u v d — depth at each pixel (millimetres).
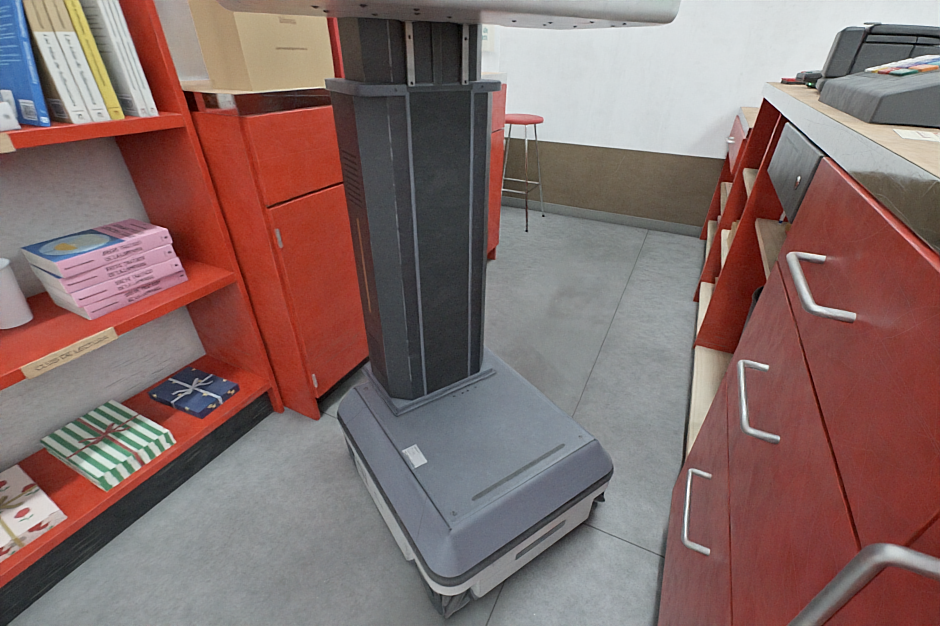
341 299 1244
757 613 390
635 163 2644
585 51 2479
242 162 895
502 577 855
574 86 2594
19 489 903
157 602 876
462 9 443
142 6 769
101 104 749
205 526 1018
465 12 476
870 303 348
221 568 936
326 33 997
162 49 803
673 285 2127
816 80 1179
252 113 855
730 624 443
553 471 862
